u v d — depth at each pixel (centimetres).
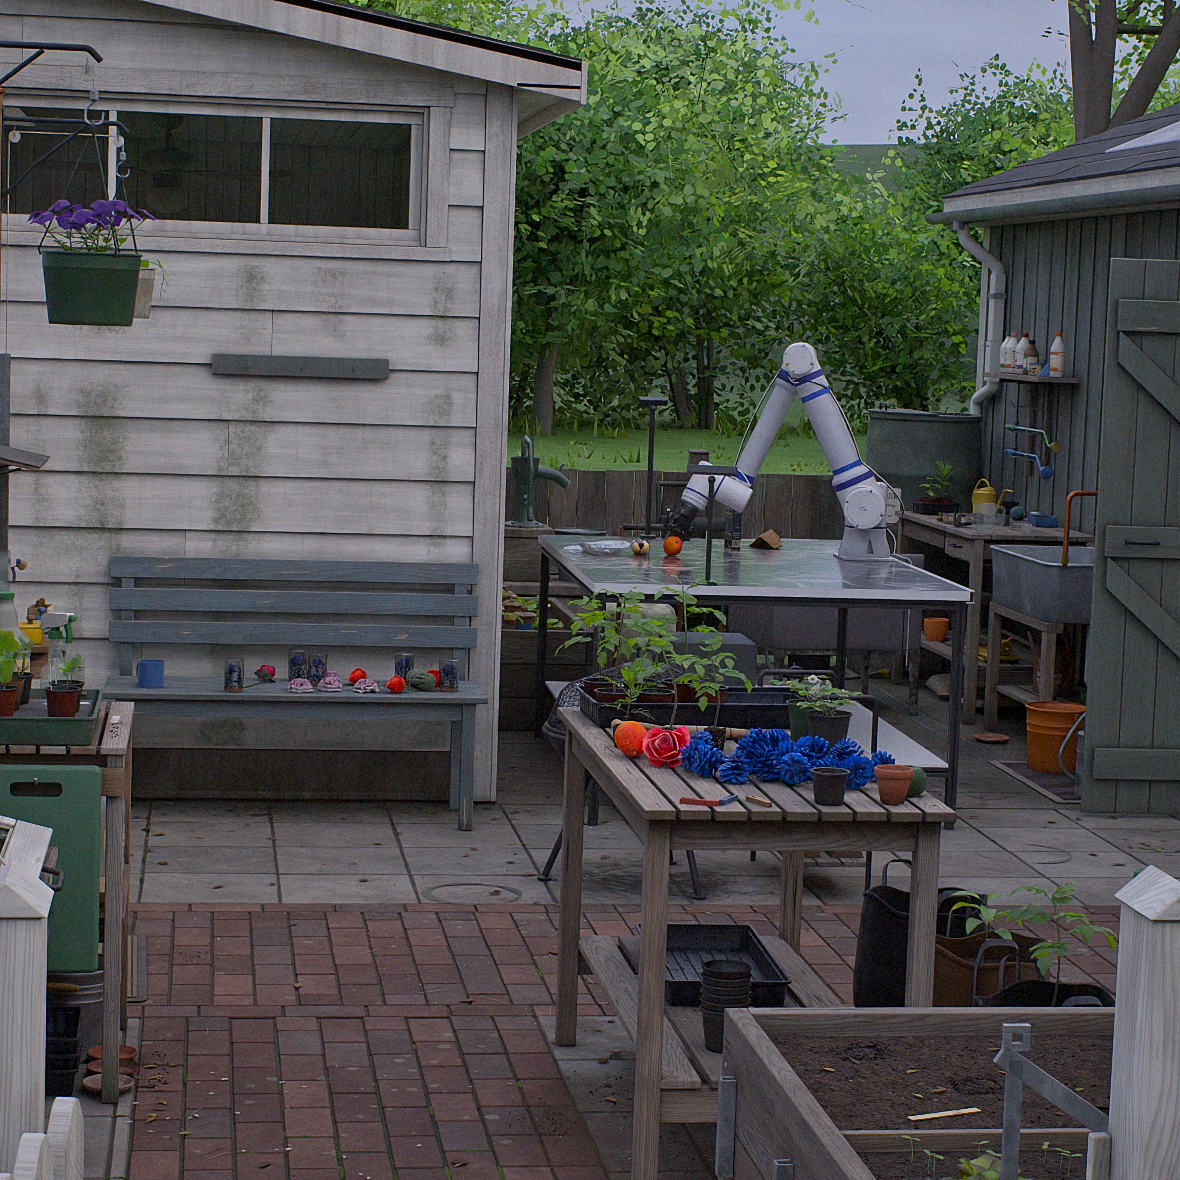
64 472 904.3
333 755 926.5
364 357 913.6
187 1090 585.2
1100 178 1120.1
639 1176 516.6
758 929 759.1
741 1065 442.7
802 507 1347.2
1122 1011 240.9
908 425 1290.9
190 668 916.7
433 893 791.5
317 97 901.7
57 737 563.6
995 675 1145.8
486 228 914.5
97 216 550.9
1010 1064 327.3
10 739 562.3
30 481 902.8
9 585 905.6
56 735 563.5
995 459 1327.4
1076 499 1202.7
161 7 891.8
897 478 1293.8
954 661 913.5
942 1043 453.9
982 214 1261.1
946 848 887.7
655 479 1335.0
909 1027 459.2
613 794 559.5
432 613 920.1
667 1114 517.1
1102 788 954.5
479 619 928.4
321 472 915.5
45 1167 206.3
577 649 1102.9
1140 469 943.6
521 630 1099.4
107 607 910.6
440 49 894.1
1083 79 1838.0
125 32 891.7
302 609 913.6
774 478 1343.6
